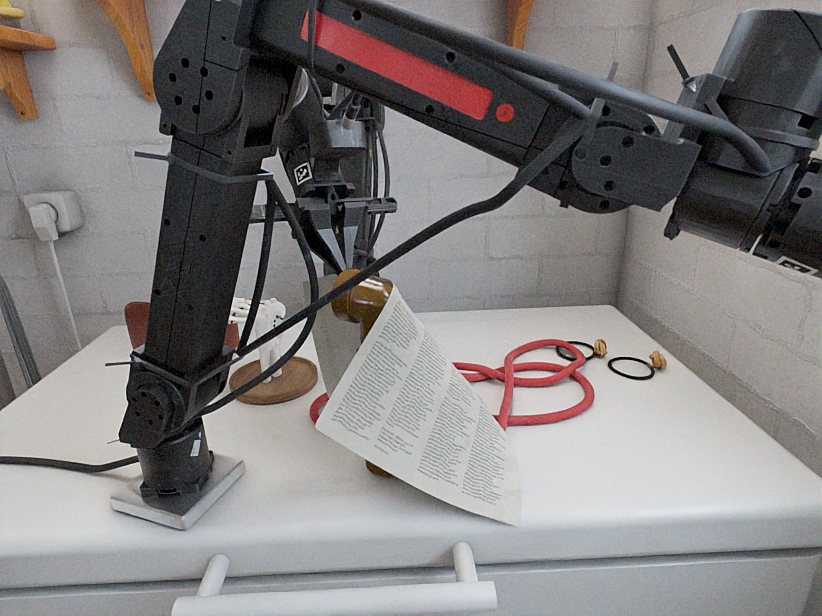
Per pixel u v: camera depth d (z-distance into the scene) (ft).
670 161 0.870
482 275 3.452
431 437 1.554
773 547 1.577
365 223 2.634
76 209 3.189
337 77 1.015
